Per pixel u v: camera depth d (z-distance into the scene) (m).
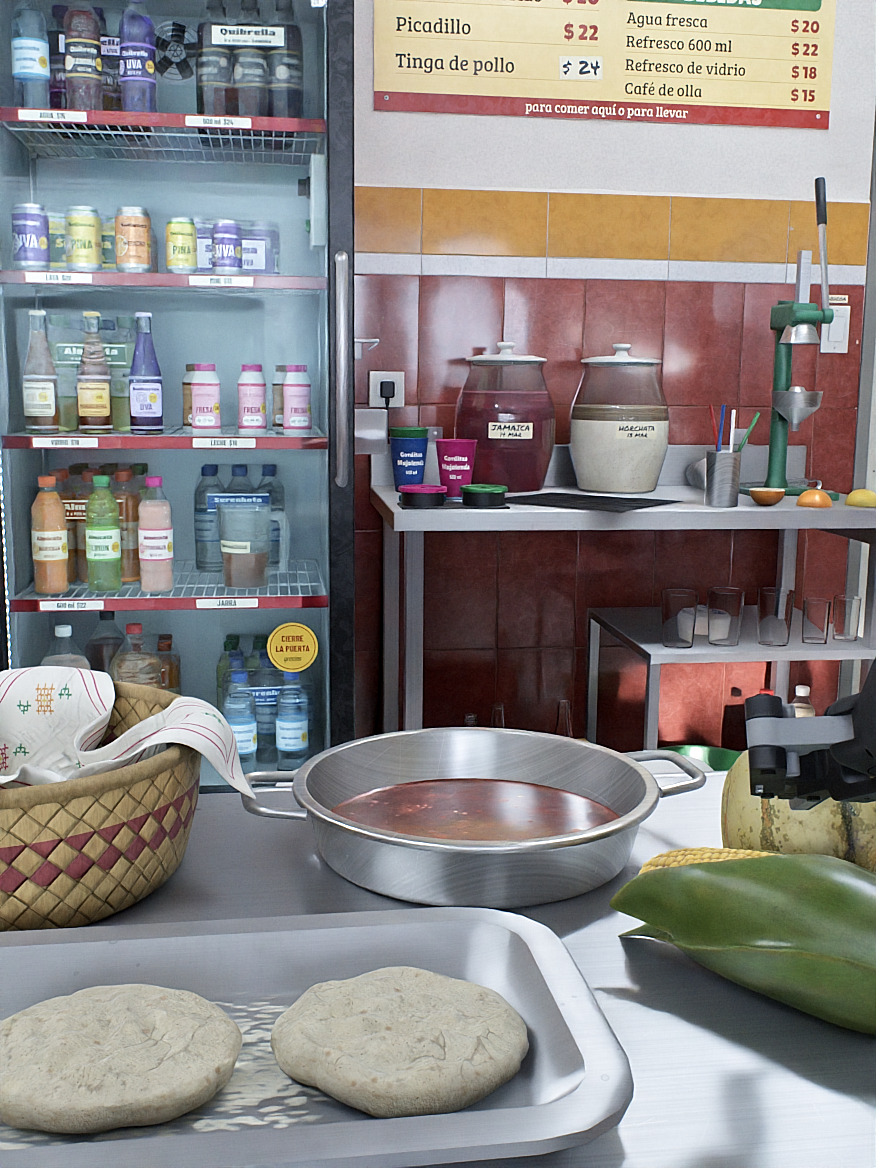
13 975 0.496
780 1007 0.502
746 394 3.094
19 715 0.704
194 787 0.613
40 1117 0.401
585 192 2.955
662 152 2.971
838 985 0.466
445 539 3.050
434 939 0.524
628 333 3.026
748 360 3.080
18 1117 0.404
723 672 3.211
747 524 2.520
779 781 0.422
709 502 2.565
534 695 3.150
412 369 2.969
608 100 2.926
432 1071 0.416
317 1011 0.455
